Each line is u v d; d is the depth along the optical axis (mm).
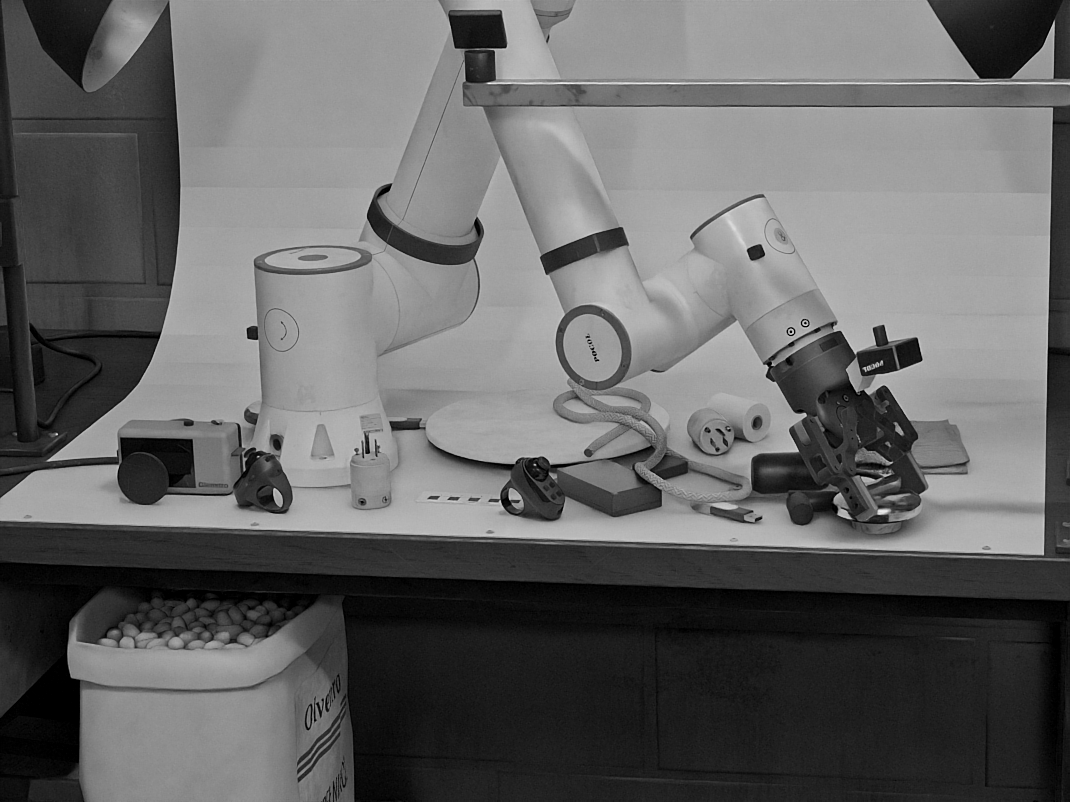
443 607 3227
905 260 2889
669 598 2424
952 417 2717
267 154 3028
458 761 3281
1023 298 2850
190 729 2579
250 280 3019
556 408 2684
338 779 2796
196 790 2599
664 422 2645
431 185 2580
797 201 2918
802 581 2337
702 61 2904
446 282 2634
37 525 2466
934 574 2312
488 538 2387
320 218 3022
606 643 3198
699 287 2395
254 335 2572
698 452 2623
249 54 3000
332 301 2517
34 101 3148
